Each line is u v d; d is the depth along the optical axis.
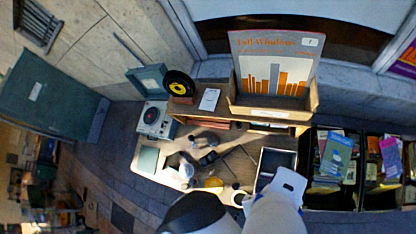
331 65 0.929
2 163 1.306
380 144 0.558
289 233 0.099
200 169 0.851
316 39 0.318
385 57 0.570
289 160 0.711
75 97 1.891
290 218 0.123
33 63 1.023
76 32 0.775
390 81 0.680
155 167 0.947
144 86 1.026
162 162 0.913
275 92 0.572
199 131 0.940
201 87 0.754
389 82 0.683
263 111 0.544
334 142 0.691
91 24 0.718
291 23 1.203
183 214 0.159
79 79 1.803
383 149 0.540
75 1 0.485
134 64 1.256
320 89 1.011
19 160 1.907
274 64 0.454
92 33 0.815
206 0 0.755
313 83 0.440
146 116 1.010
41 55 1.061
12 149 1.698
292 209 0.150
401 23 0.306
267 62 0.457
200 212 0.163
